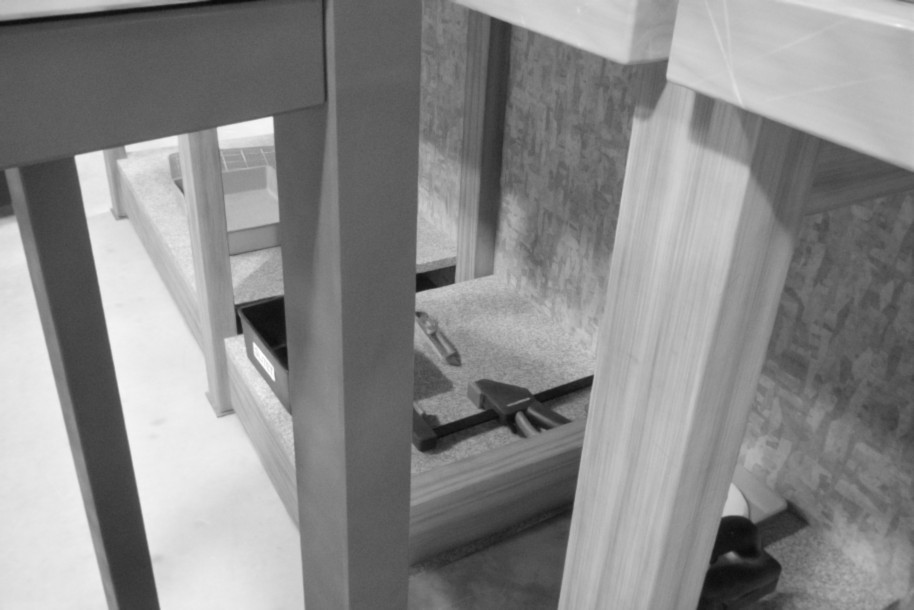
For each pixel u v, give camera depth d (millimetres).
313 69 249
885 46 236
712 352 371
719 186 341
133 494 719
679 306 377
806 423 1029
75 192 581
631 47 329
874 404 939
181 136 1235
